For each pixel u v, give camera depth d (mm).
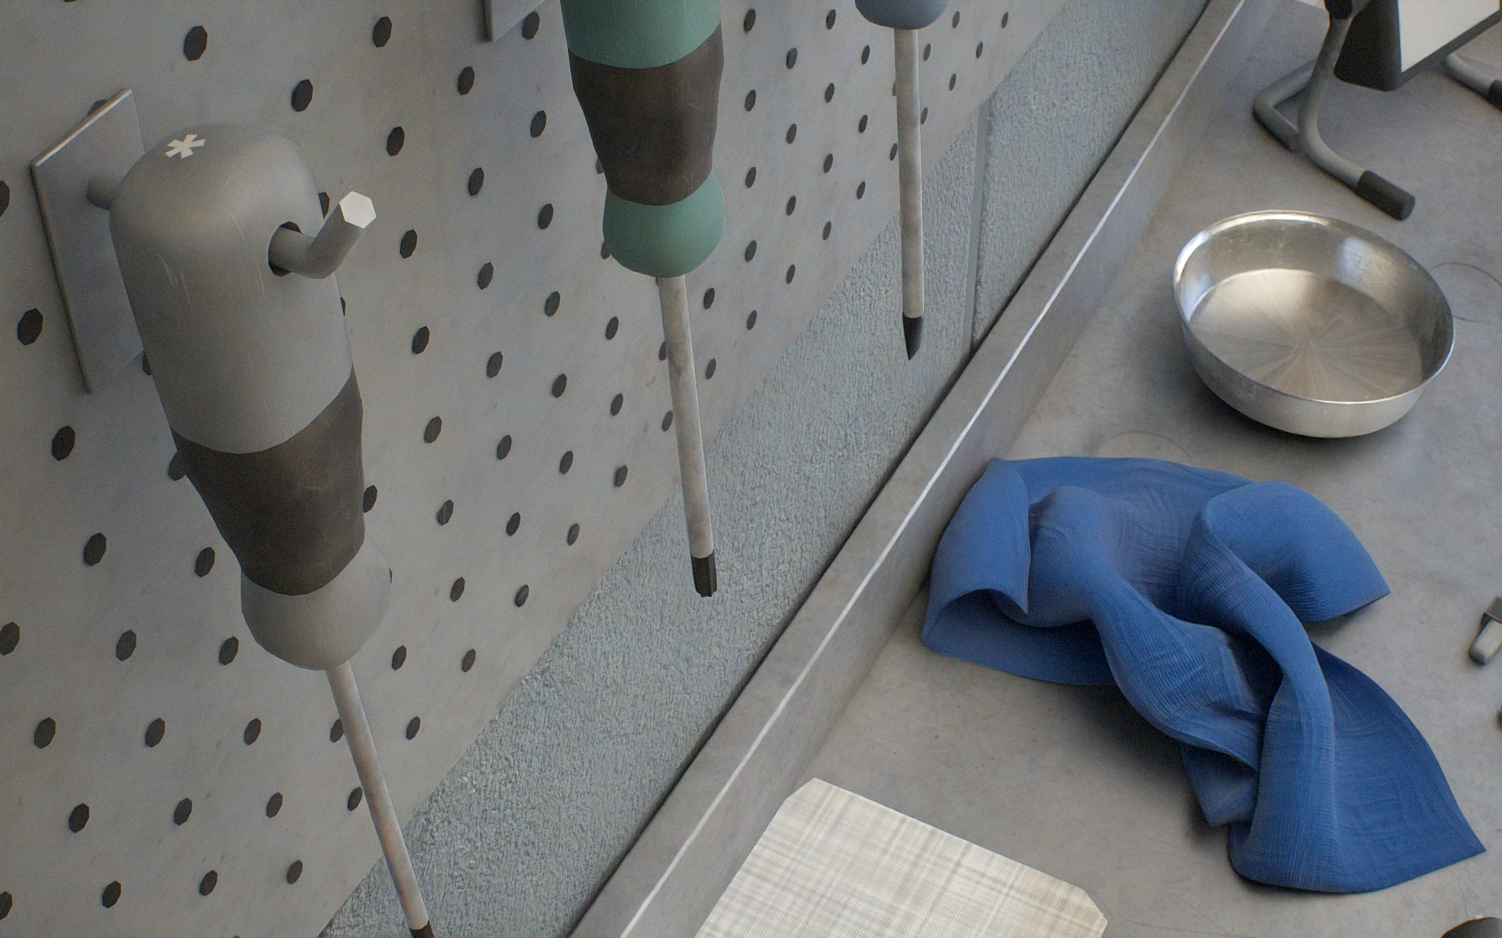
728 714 718
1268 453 907
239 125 294
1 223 288
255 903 423
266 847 420
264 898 426
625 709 639
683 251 413
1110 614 765
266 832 419
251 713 400
